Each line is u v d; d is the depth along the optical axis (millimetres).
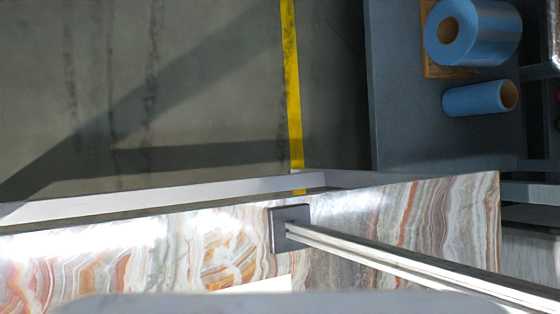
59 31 1087
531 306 274
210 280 528
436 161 1366
